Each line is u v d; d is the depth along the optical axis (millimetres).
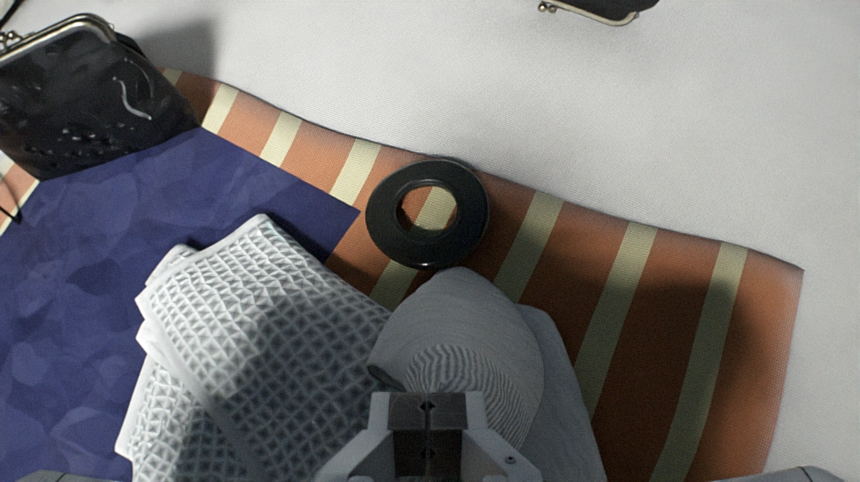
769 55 324
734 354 254
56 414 278
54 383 285
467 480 150
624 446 245
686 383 252
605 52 335
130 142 321
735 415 243
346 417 227
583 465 230
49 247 322
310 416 231
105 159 328
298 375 237
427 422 152
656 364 258
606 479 231
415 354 190
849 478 222
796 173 289
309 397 234
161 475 243
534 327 263
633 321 268
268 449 232
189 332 252
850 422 233
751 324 259
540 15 353
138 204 326
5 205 342
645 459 241
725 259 274
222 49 373
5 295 312
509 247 289
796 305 259
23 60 250
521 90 330
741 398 245
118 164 340
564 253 285
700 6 345
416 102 334
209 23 387
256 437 235
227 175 326
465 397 158
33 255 321
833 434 232
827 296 260
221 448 240
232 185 322
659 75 325
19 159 308
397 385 227
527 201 298
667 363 258
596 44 339
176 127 326
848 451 228
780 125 303
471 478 148
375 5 372
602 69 330
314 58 358
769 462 233
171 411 258
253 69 362
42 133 289
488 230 294
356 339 242
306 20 374
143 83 289
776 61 321
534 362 233
